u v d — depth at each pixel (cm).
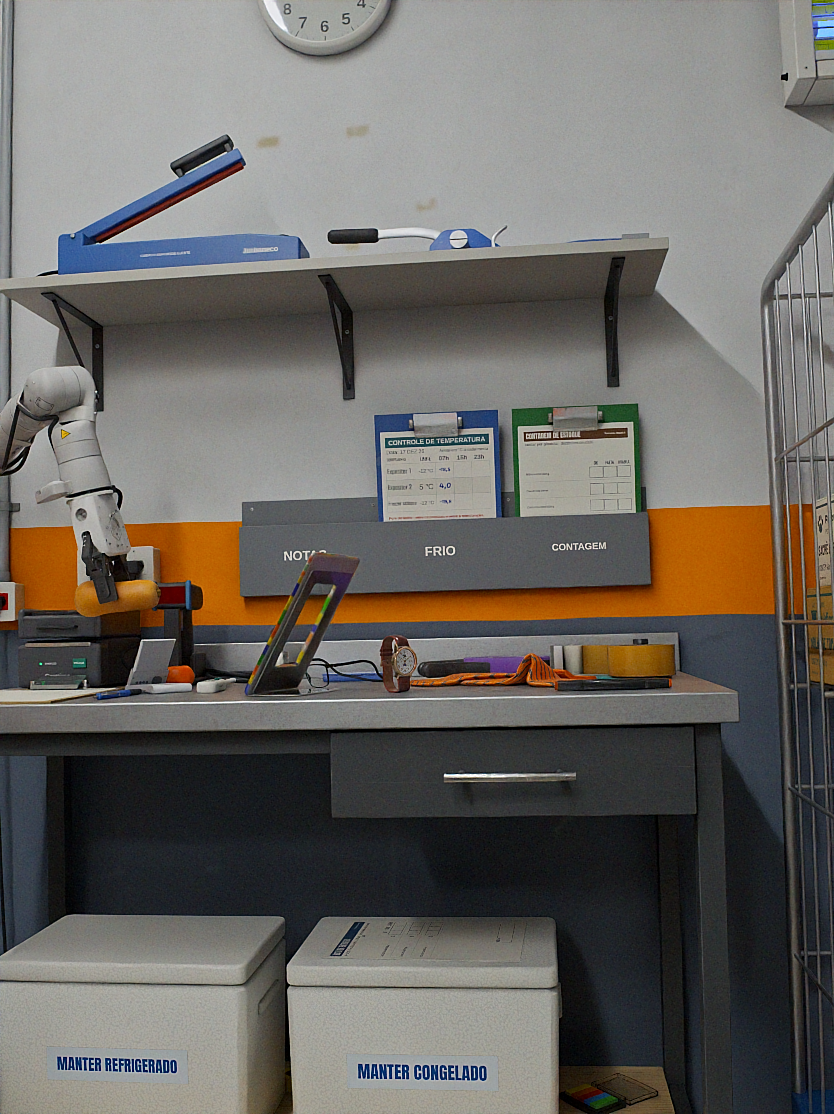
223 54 214.9
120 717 147.1
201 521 209.8
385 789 144.0
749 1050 193.6
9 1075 162.5
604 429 198.4
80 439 170.2
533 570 200.0
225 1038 159.3
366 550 203.5
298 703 144.6
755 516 198.9
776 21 203.7
